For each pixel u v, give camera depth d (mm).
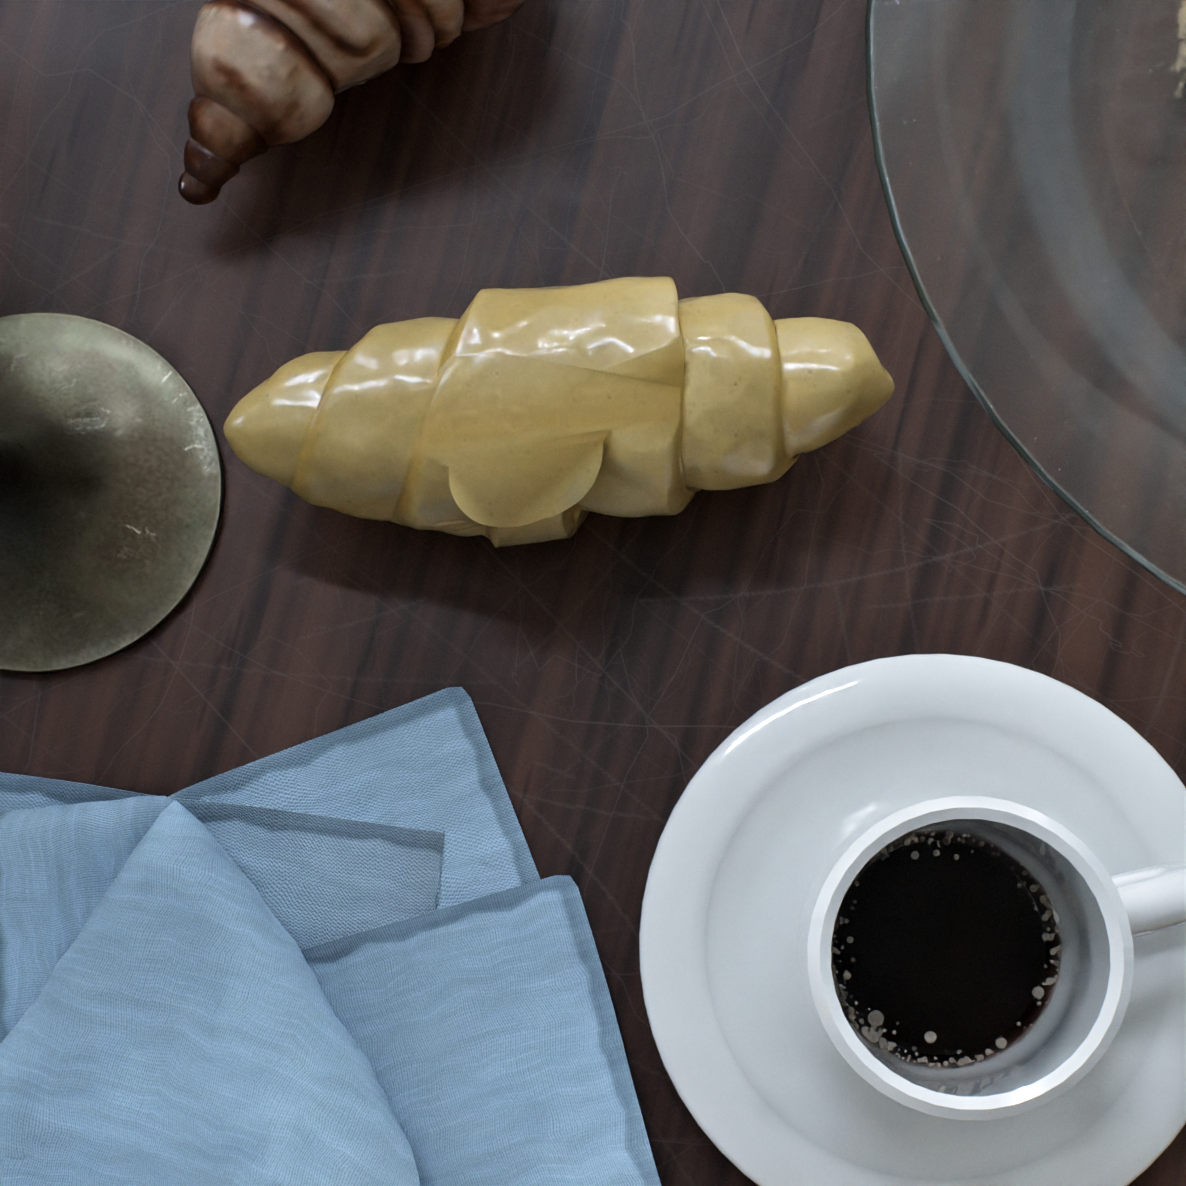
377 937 437
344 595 450
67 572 443
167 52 464
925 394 453
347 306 457
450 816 444
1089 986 399
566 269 457
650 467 415
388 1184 417
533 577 450
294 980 426
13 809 445
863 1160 426
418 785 445
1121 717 445
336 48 426
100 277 459
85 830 435
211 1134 416
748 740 431
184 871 426
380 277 458
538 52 463
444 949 439
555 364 414
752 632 448
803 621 448
